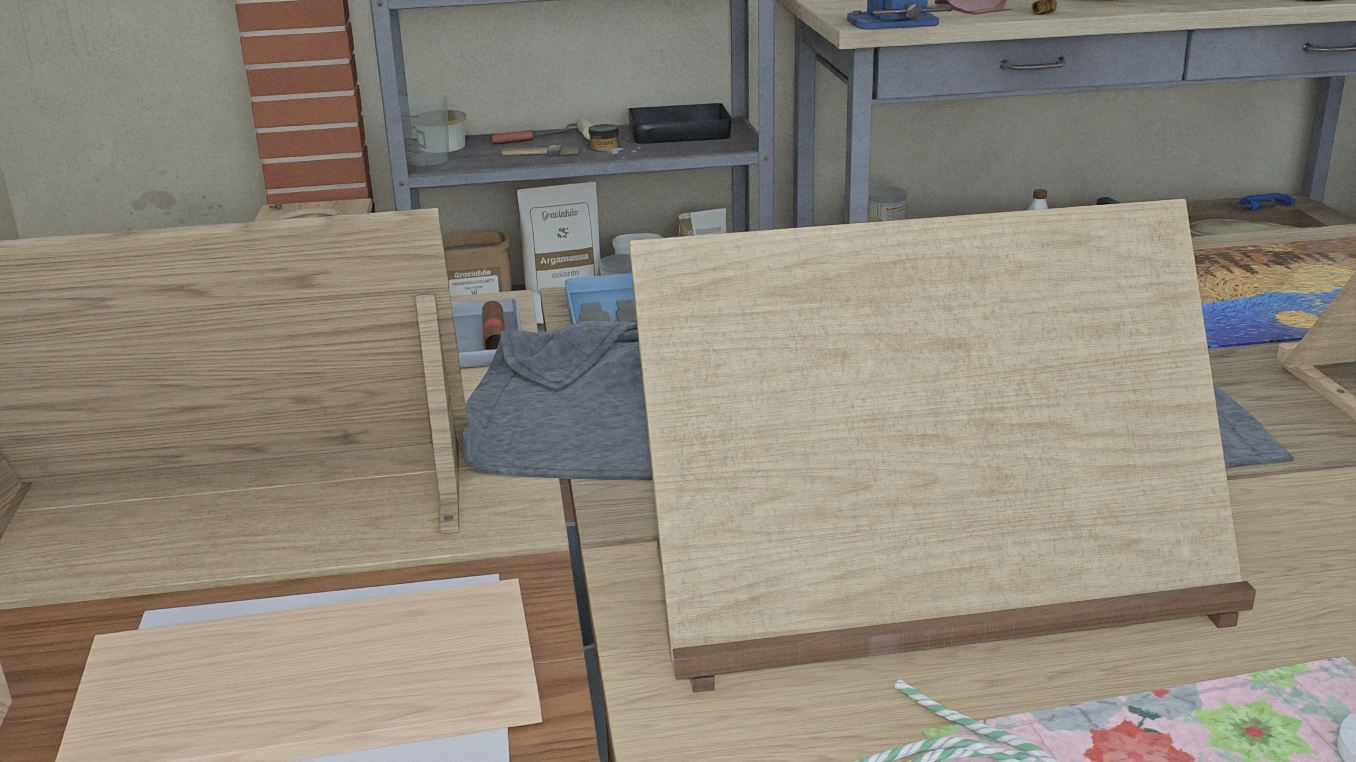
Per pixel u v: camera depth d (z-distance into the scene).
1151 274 1.026
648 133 3.177
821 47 3.083
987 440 0.994
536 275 3.345
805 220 3.459
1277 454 1.221
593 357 1.418
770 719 0.914
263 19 3.019
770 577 0.963
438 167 3.059
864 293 0.997
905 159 3.529
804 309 0.990
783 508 0.970
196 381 1.142
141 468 1.231
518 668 0.944
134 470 1.232
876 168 3.528
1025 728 0.894
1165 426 1.012
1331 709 0.902
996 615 0.966
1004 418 0.998
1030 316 1.010
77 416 1.156
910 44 2.735
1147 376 1.015
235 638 0.985
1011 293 1.011
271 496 1.210
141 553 1.128
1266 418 1.296
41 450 1.187
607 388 1.374
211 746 0.877
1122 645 0.978
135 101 3.166
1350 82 3.632
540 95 3.309
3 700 0.937
